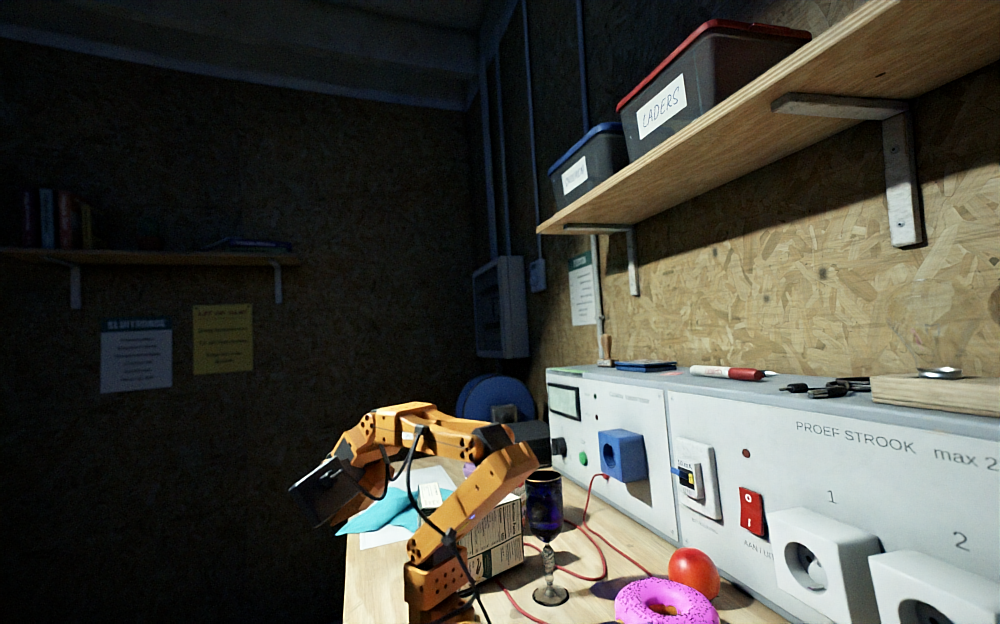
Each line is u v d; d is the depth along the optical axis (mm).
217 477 2042
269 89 2233
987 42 485
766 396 531
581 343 1383
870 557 398
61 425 1906
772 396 524
